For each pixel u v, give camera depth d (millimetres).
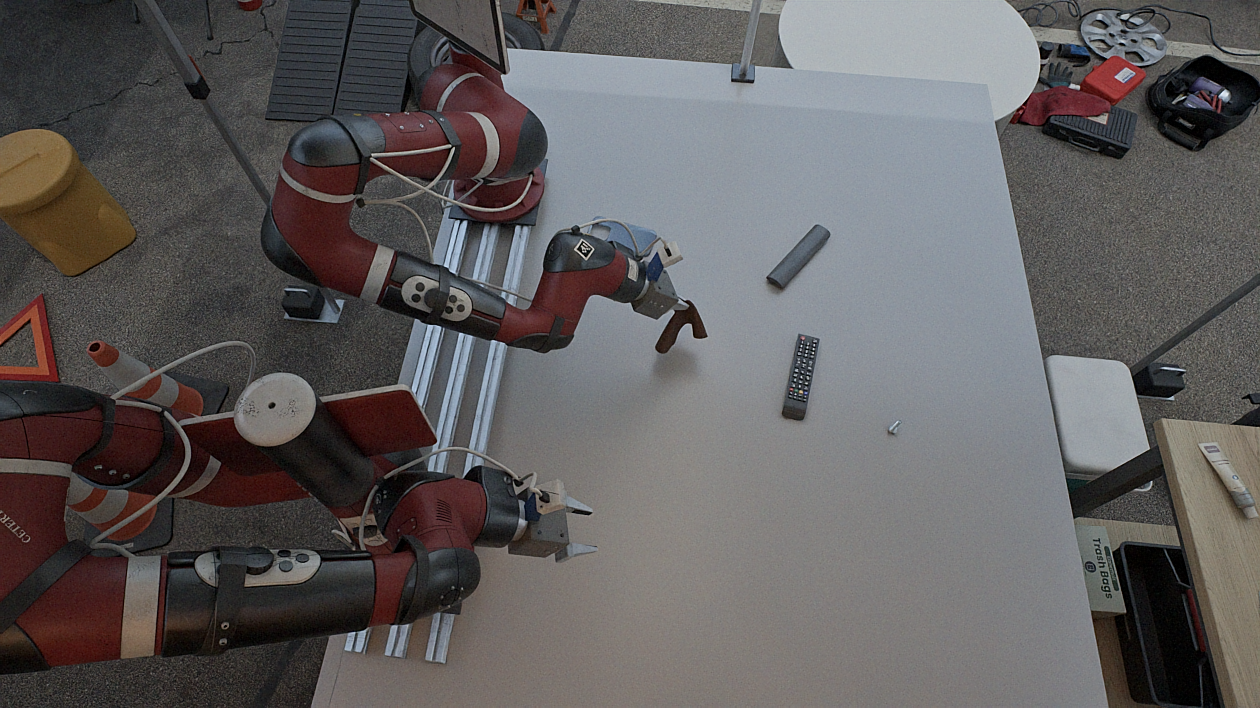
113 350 2069
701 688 1198
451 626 1234
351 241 1046
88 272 2710
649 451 1393
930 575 1283
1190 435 1470
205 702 2022
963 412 1431
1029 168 2948
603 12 3403
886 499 1348
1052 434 1409
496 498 930
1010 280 1579
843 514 1335
